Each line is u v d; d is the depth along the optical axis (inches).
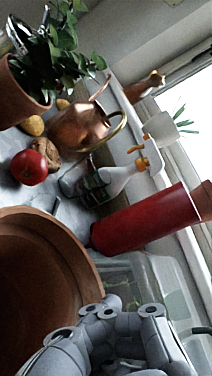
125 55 32.38
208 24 30.19
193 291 18.71
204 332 10.74
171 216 13.63
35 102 13.07
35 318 8.07
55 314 7.87
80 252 8.02
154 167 19.27
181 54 34.04
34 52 11.38
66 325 7.47
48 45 11.38
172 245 20.98
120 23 35.70
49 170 17.77
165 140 26.17
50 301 8.14
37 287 8.36
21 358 7.02
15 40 14.82
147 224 14.23
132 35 33.07
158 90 35.09
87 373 4.00
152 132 26.14
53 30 10.26
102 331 4.71
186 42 32.21
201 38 32.07
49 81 12.72
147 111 34.07
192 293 18.70
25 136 18.12
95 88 33.45
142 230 14.41
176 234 20.27
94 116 20.51
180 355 3.33
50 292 8.22
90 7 42.00
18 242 7.37
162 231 14.19
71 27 12.11
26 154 13.47
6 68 11.84
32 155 13.62
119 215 15.59
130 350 4.86
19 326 8.15
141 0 34.86
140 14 33.77
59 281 8.16
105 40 36.23
